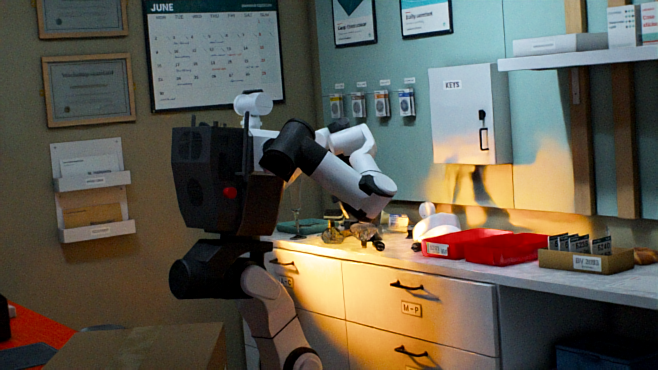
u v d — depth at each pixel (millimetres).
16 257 3434
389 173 3722
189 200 2831
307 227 3651
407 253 3103
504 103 3150
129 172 3602
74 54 3526
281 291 2917
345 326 3264
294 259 3477
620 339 2673
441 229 3211
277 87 3998
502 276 2651
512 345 2707
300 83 4075
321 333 3390
